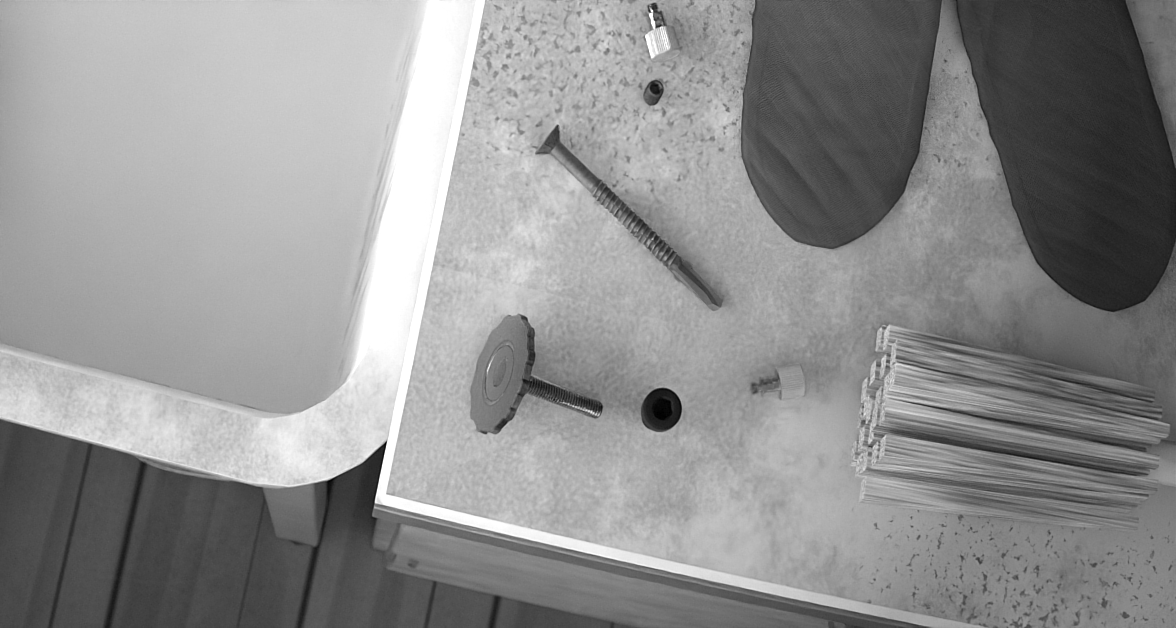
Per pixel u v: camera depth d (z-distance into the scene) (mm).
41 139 1112
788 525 709
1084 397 680
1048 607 701
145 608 1580
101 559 1590
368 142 1111
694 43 751
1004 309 727
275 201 1104
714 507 711
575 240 733
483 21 754
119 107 1116
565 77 749
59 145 1112
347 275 1094
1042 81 743
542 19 752
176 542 1593
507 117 745
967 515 709
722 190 738
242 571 1587
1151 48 750
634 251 733
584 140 743
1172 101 745
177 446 757
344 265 1095
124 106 1117
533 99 745
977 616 700
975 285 729
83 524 1596
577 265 731
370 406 760
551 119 745
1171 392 719
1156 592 701
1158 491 710
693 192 738
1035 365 693
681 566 707
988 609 701
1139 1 755
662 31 740
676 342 725
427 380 721
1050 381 681
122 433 758
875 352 724
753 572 705
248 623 1577
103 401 761
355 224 1101
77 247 1098
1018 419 679
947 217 735
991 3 749
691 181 739
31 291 1093
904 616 702
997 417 680
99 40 1125
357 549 1591
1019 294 728
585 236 733
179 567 1588
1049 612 700
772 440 716
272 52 1123
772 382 711
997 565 705
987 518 709
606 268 732
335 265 1095
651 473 714
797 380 709
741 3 755
